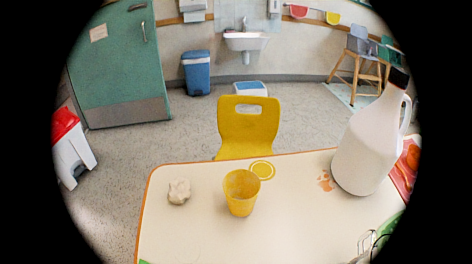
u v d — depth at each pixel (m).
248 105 1.712
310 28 1.780
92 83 1.159
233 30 1.675
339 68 2.126
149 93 1.336
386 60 1.671
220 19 1.647
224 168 0.479
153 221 0.351
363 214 0.345
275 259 0.293
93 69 1.094
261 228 0.348
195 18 1.570
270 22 1.713
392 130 0.286
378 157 0.305
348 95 1.956
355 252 0.275
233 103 0.776
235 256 0.301
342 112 1.644
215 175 0.460
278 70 2.086
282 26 1.756
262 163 0.491
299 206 0.385
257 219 0.365
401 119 1.589
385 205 0.350
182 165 0.485
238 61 1.969
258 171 0.470
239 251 0.309
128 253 0.659
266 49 1.912
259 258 0.296
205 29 1.701
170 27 1.627
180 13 1.552
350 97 1.916
